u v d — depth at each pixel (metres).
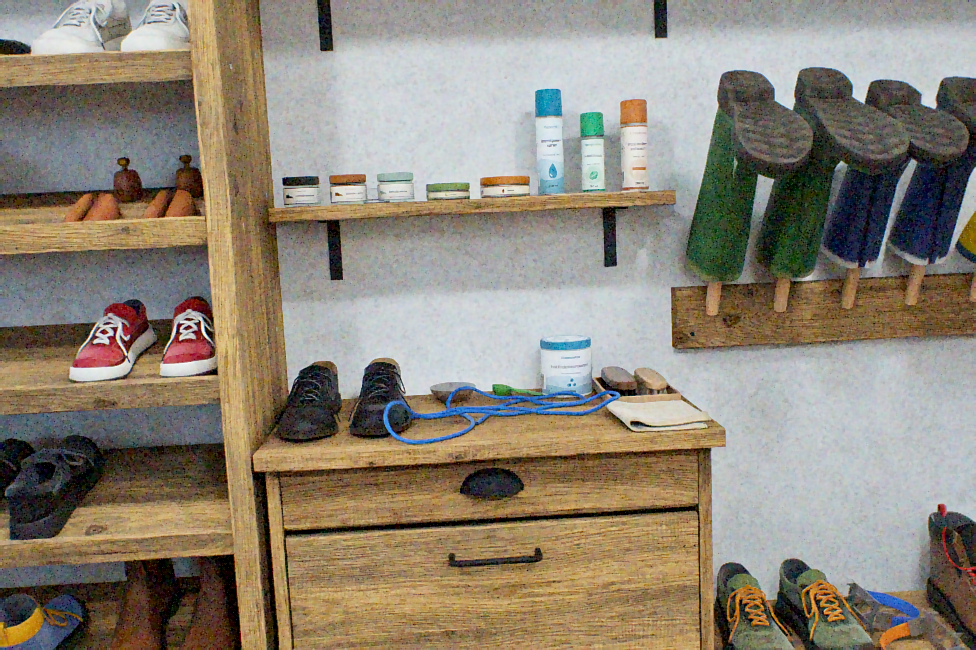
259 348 1.527
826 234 1.732
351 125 1.722
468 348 1.788
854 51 1.750
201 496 1.578
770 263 1.682
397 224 1.750
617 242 1.776
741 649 1.561
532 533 1.458
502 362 1.795
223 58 1.375
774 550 1.875
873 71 1.757
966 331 1.787
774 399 1.833
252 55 1.594
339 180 1.591
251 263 1.499
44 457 1.507
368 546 1.448
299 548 1.443
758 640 1.550
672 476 1.457
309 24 1.694
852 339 1.779
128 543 1.434
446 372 1.793
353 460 1.393
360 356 1.780
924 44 1.755
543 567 1.467
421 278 1.766
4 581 1.804
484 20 1.709
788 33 1.740
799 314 1.766
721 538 1.866
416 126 1.728
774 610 1.792
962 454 1.868
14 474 1.619
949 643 1.629
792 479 1.857
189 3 1.328
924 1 1.744
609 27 1.722
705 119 1.753
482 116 1.732
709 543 1.477
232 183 1.393
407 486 1.438
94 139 1.702
